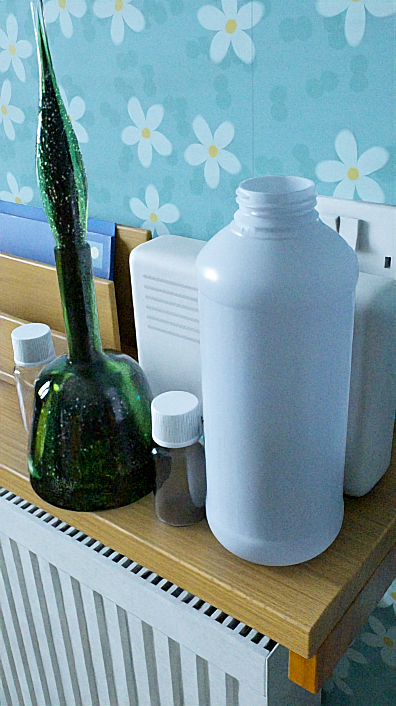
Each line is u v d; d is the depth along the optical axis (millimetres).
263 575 415
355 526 449
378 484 485
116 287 651
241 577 414
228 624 602
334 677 727
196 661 640
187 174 588
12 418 584
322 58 476
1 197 759
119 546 465
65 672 834
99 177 654
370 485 460
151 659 700
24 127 692
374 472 458
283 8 479
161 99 574
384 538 444
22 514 742
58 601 774
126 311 656
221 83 533
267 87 510
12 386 633
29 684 928
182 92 558
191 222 606
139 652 700
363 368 417
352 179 497
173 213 614
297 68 490
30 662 890
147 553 447
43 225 670
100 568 682
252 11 494
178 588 643
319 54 476
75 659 801
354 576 413
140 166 617
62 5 600
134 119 600
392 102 458
